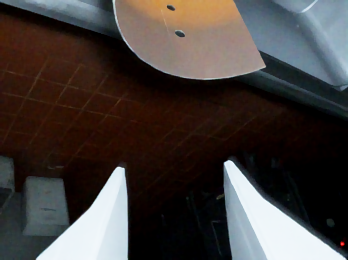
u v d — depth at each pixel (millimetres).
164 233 3490
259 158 3092
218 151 2813
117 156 2542
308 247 86
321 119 2770
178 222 3360
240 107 2372
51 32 1546
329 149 3306
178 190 3267
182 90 2093
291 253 85
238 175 124
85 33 1598
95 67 1788
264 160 3151
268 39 651
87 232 98
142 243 4406
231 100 2284
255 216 101
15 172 2429
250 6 699
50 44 1600
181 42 294
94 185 2834
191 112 2297
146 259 4891
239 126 2571
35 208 2376
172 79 1994
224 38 304
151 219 3754
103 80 1881
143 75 1916
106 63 1783
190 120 2369
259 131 2695
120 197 123
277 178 2977
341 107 813
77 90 1895
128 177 2842
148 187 3078
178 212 3752
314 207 3027
